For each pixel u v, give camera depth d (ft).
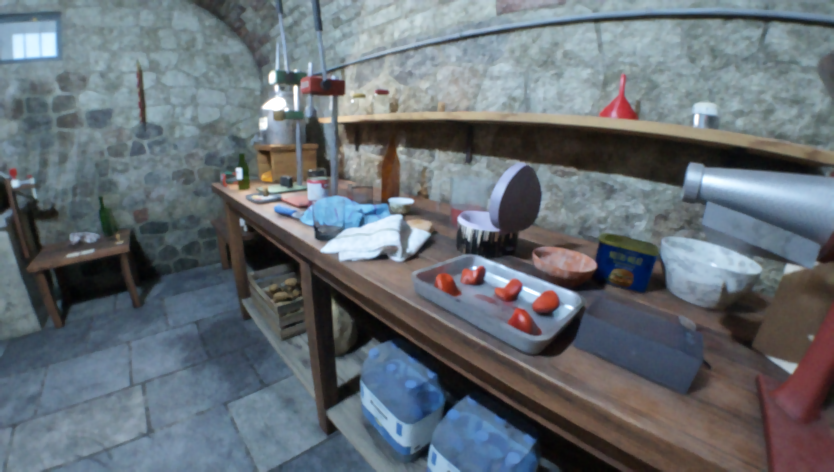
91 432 3.115
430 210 3.680
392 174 4.836
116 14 5.188
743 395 0.904
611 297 1.742
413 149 4.397
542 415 1.376
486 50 3.215
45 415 3.111
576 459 2.936
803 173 1.439
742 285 1.374
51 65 4.619
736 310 1.550
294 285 5.926
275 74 3.929
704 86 1.843
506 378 1.266
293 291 5.866
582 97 2.608
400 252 2.131
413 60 4.026
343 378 4.166
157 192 7.145
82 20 4.734
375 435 3.309
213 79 7.264
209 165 7.908
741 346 1.203
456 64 3.559
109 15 5.094
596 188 2.719
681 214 2.190
